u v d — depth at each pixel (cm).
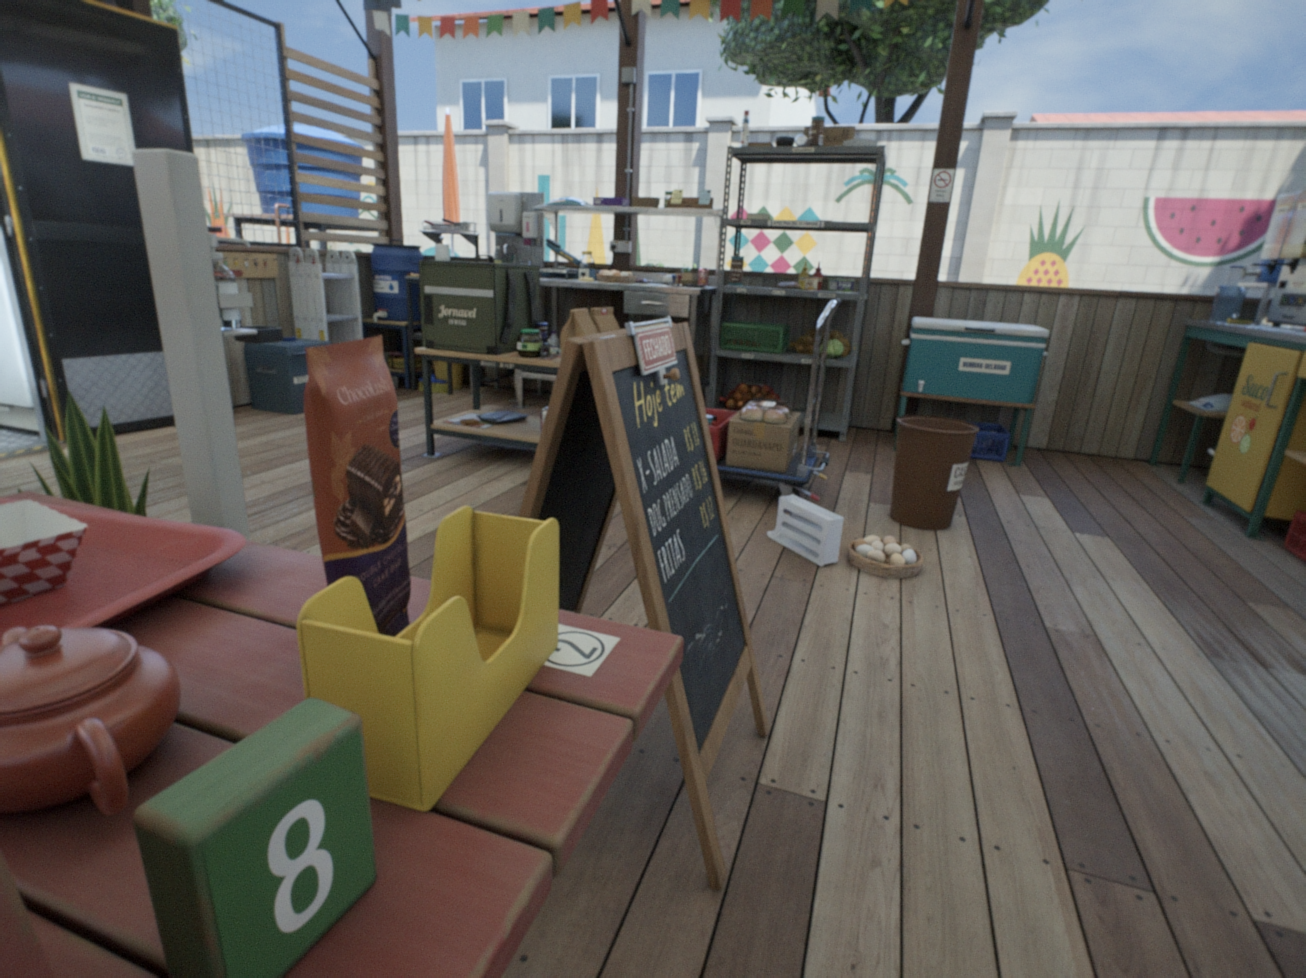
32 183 310.7
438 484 308.7
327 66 468.5
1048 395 424.3
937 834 127.0
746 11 943.0
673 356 121.8
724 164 871.7
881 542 247.8
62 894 26.4
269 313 450.4
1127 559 263.4
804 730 154.3
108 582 50.3
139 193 134.2
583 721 38.2
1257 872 121.7
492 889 27.7
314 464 36.7
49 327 325.9
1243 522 312.8
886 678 176.0
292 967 24.0
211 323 143.0
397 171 541.5
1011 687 174.8
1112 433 418.2
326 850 24.5
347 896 26.0
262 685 39.9
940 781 140.6
